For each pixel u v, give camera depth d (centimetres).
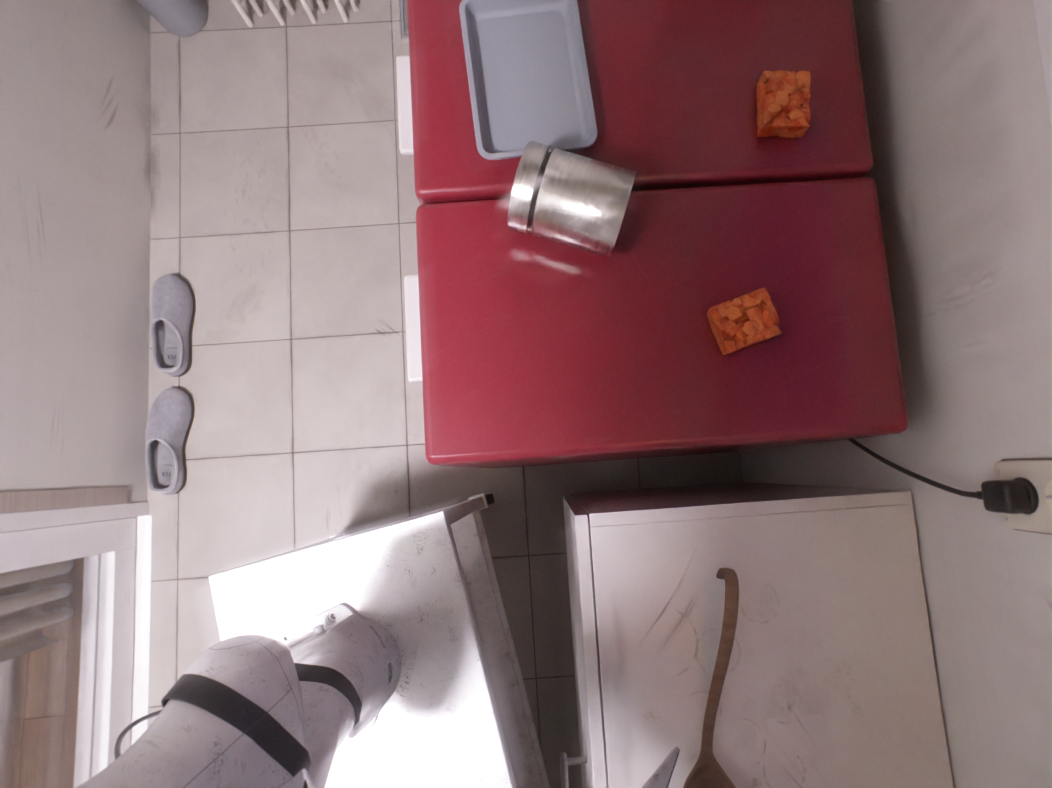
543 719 151.6
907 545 83.4
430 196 77.2
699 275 75.5
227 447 159.3
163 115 170.2
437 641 92.3
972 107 69.0
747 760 80.1
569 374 73.9
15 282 122.9
